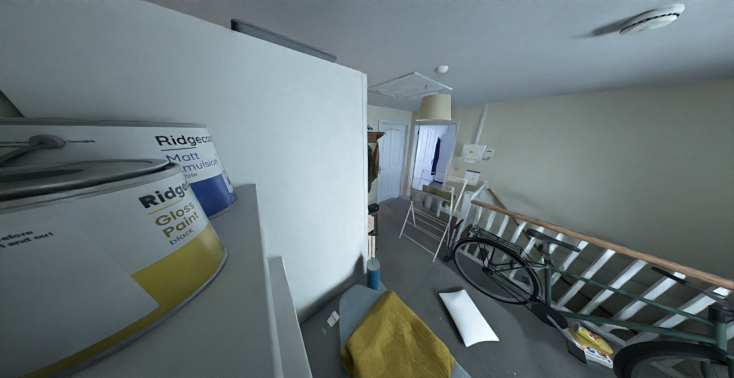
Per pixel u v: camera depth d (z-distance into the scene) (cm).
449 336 119.5
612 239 156.8
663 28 56.3
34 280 6.6
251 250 16.4
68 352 7.7
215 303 11.4
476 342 113.2
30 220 6.3
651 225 138.5
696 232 124.2
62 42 19.4
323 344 58.7
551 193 182.7
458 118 242.4
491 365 104.9
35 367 7.3
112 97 22.6
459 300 136.9
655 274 142.9
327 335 61.2
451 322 128.2
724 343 70.3
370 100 197.5
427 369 46.7
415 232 241.6
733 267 116.8
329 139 47.5
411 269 177.0
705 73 97.5
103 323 8.3
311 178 47.6
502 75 105.0
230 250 16.3
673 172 125.4
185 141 18.6
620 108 136.2
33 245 6.4
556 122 166.4
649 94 125.1
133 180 8.6
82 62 20.5
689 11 48.4
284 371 24.6
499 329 124.1
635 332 155.8
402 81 119.2
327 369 52.5
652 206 135.9
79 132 13.0
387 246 211.7
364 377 42.7
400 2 46.3
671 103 119.6
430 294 150.0
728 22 53.0
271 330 9.9
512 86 130.0
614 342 116.7
